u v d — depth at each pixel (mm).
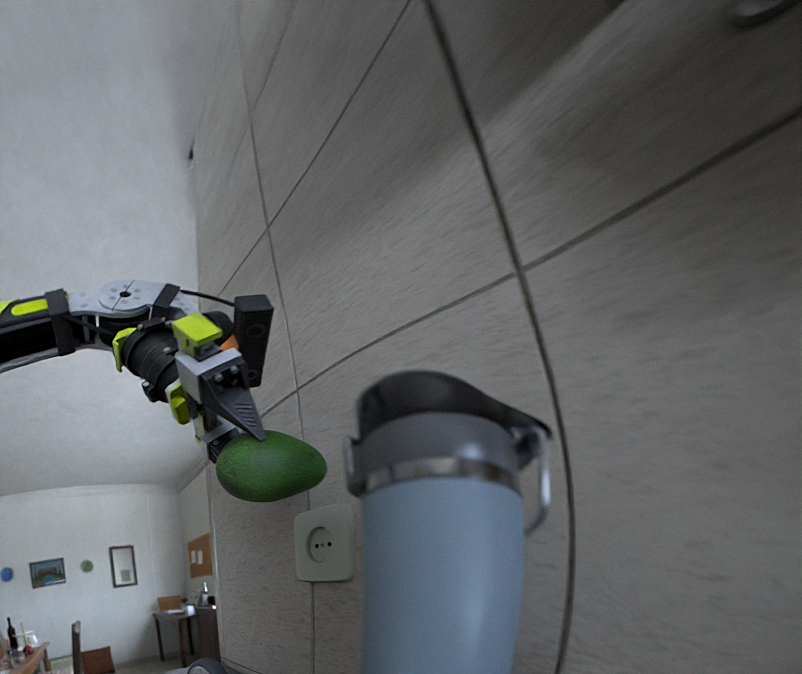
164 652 4288
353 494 128
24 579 2955
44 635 3280
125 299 110
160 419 1844
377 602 113
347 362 171
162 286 113
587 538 85
